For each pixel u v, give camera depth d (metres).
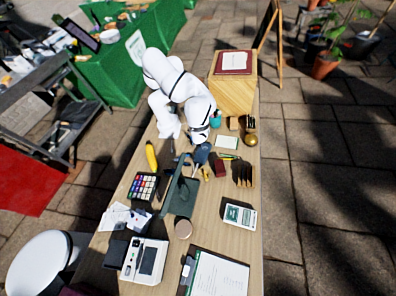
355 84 2.084
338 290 1.023
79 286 0.552
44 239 0.846
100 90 2.099
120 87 2.090
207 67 2.759
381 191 1.323
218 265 0.572
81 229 1.437
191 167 0.820
